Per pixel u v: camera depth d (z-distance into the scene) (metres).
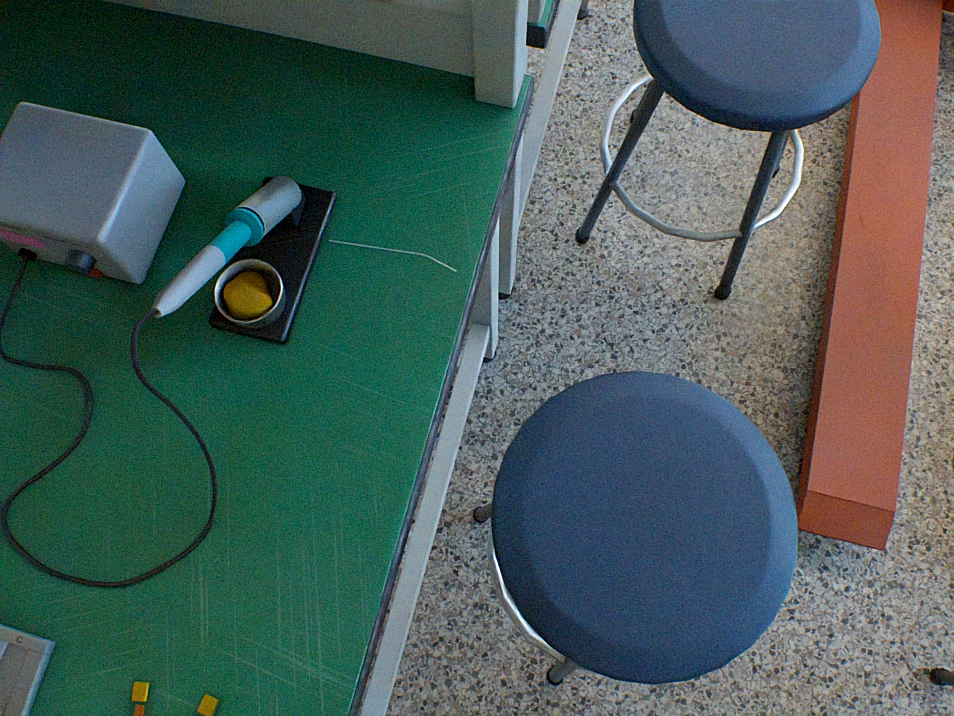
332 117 0.787
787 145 1.664
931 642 1.366
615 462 0.912
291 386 0.704
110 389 0.705
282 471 0.681
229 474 0.681
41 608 0.648
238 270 0.708
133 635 0.642
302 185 0.751
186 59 0.810
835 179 1.639
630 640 0.855
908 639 1.368
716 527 0.890
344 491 0.675
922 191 1.534
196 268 0.585
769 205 1.622
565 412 0.933
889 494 1.359
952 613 1.380
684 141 1.669
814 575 1.403
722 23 1.094
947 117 1.683
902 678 1.348
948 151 1.658
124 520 0.670
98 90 0.800
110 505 0.674
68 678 0.632
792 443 1.474
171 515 0.671
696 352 1.529
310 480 0.679
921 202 1.527
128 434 0.692
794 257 1.587
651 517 0.894
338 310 0.725
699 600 0.866
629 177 1.645
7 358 0.710
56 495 0.676
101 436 0.692
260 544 0.663
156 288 0.733
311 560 0.659
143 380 0.547
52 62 0.811
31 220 0.655
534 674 1.358
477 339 1.324
